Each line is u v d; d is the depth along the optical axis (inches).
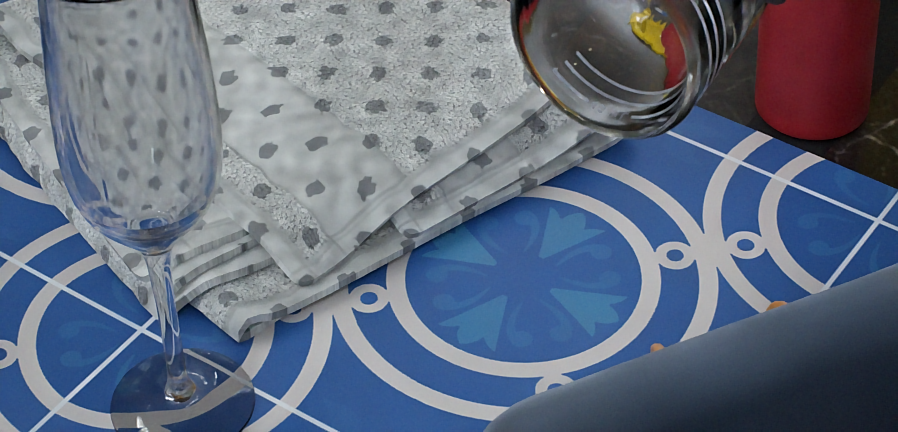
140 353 35.50
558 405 27.01
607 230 37.23
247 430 34.22
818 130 38.63
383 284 36.47
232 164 37.34
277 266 36.40
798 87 38.11
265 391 34.81
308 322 35.89
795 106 38.40
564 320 35.73
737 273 36.37
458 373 34.95
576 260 36.73
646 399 27.35
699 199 37.71
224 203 36.63
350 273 36.23
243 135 37.79
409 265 36.78
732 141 38.78
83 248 37.35
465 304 36.07
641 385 27.32
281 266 36.01
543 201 37.81
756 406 27.99
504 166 37.68
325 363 35.21
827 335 28.06
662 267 36.54
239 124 37.98
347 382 34.89
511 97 37.97
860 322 28.18
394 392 34.70
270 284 36.09
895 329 28.39
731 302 35.88
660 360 27.42
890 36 40.95
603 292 36.16
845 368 28.32
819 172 38.11
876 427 29.07
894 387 28.83
